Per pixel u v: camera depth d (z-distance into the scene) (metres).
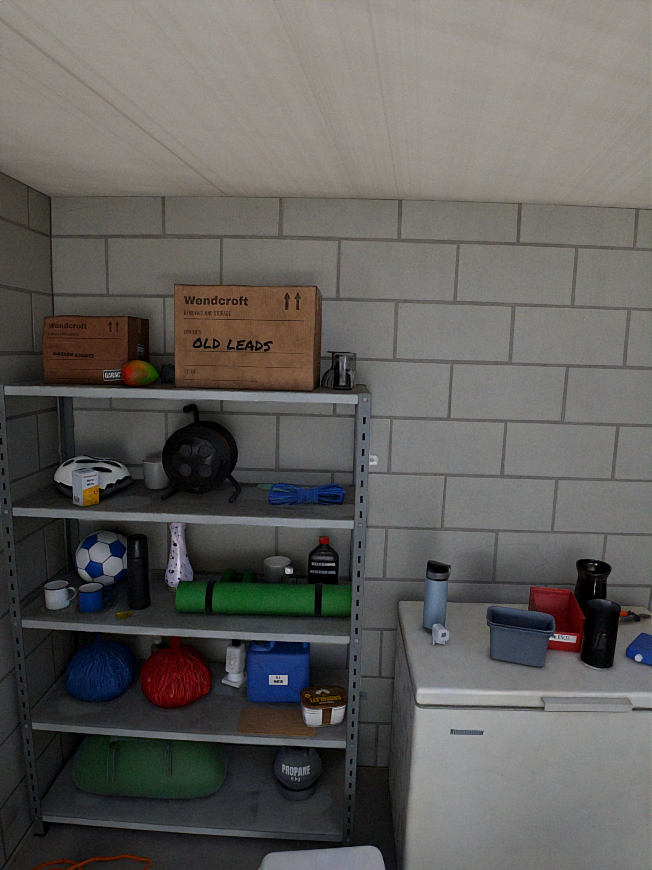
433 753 1.650
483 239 2.071
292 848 2.005
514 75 1.091
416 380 2.162
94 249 2.119
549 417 2.169
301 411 2.194
